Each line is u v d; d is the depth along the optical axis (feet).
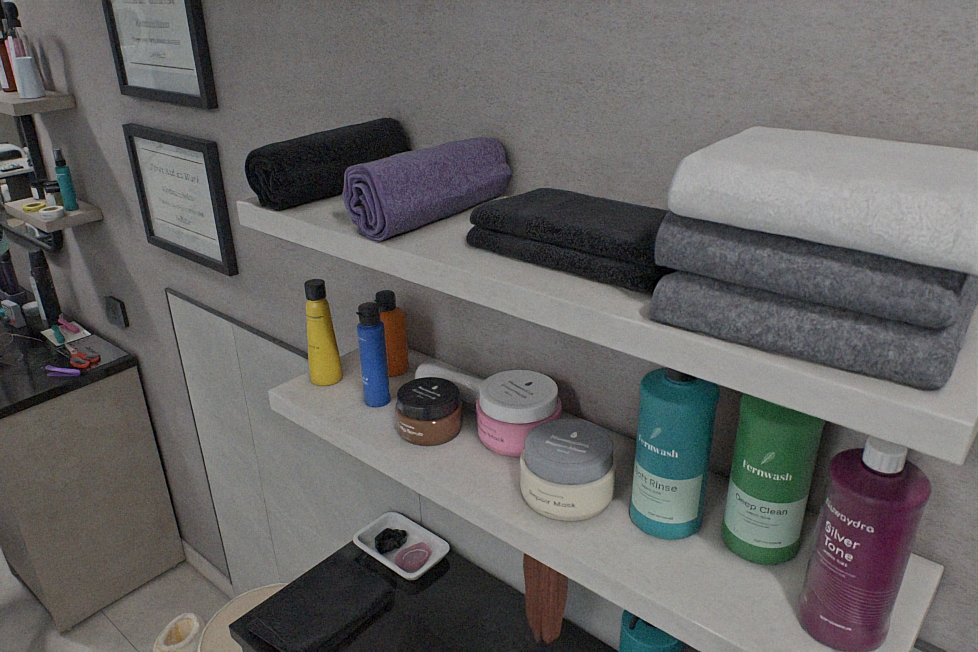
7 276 8.324
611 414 3.560
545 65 3.132
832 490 2.267
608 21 2.877
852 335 1.912
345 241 3.086
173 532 8.191
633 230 2.548
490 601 4.383
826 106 2.471
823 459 2.917
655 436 2.736
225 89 4.749
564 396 3.722
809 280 1.920
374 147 3.611
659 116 2.876
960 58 2.181
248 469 6.452
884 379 1.929
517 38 3.177
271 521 6.513
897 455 2.159
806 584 2.468
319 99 4.172
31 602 7.905
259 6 4.238
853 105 2.416
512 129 3.362
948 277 1.762
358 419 3.722
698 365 2.175
